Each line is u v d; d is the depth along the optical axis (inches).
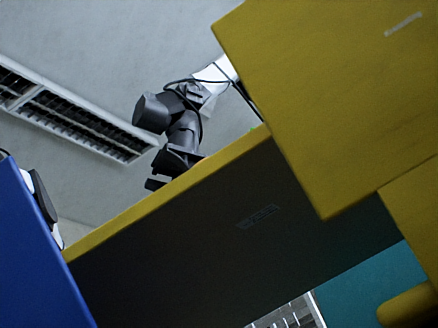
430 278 30.81
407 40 31.78
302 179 33.00
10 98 171.98
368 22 32.43
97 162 212.85
